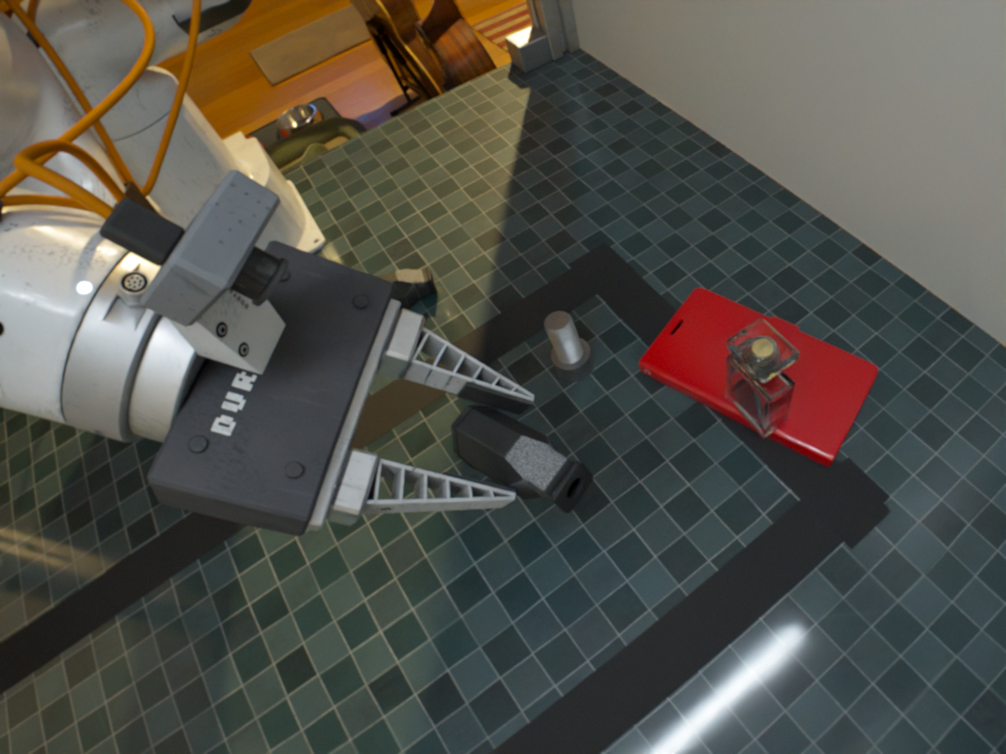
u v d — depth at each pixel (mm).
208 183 480
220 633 366
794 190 575
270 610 375
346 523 228
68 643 358
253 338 197
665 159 616
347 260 558
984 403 442
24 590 380
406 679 350
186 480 183
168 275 144
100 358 174
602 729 332
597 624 367
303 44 2545
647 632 363
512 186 605
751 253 538
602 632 364
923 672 340
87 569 390
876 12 385
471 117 678
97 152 236
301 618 372
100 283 177
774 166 577
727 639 359
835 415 425
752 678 345
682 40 573
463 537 403
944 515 395
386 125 680
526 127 660
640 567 387
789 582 376
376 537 404
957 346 472
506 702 342
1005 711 324
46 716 330
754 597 372
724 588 377
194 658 356
